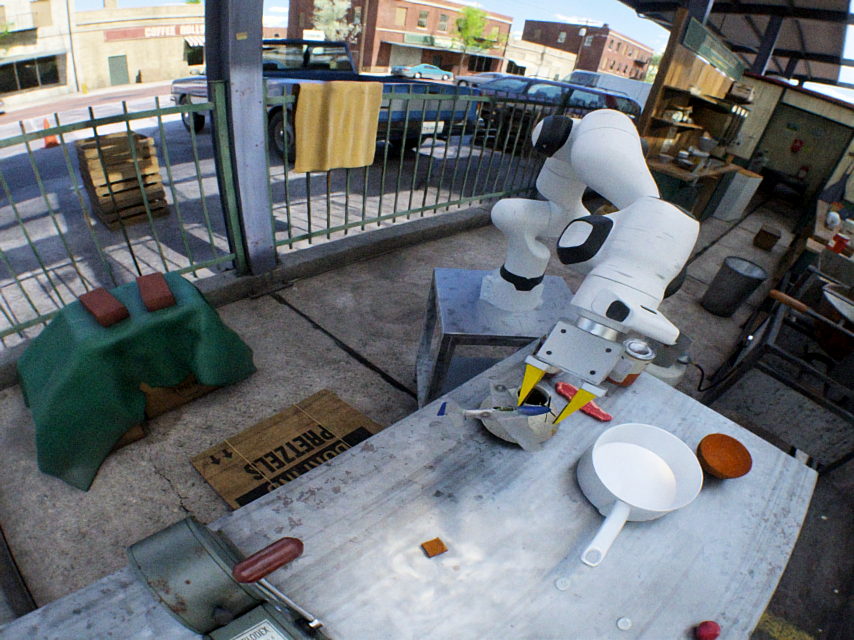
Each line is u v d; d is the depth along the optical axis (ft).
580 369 1.492
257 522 1.863
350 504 2.017
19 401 4.749
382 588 1.668
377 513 1.992
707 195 12.644
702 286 9.735
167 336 4.275
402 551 1.835
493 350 6.811
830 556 3.916
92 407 3.837
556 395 2.806
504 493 2.158
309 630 1.289
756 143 15.135
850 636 2.887
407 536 1.904
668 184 9.005
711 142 8.042
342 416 5.281
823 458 4.152
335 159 6.705
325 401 5.450
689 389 6.502
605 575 1.780
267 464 4.567
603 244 1.487
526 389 1.649
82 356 3.645
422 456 2.311
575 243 1.585
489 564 1.812
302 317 6.996
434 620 1.558
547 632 1.529
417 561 1.798
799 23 17.981
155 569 1.152
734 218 15.837
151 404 4.780
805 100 12.404
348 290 7.781
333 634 1.456
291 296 7.454
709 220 14.876
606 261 1.434
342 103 5.902
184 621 1.068
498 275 3.999
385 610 1.579
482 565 1.806
